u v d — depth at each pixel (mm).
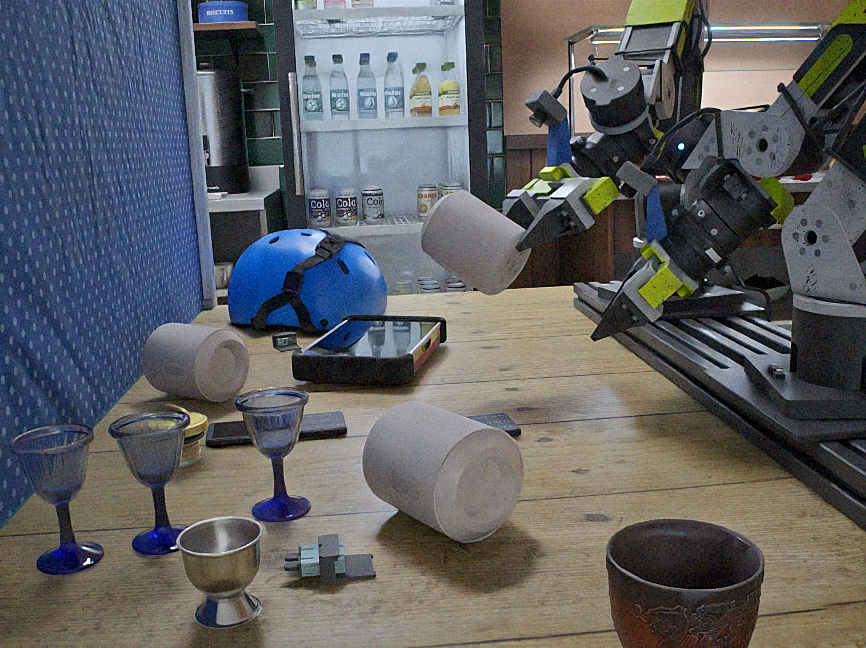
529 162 3153
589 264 2813
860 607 469
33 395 697
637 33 980
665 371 934
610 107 827
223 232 3083
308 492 668
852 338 658
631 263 3252
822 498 613
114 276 947
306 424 807
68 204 808
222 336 897
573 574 524
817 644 438
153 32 1190
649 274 734
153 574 545
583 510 614
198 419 736
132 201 1039
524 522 599
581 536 574
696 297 1066
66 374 777
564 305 1362
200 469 724
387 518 615
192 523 619
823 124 656
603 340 1120
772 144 698
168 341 906
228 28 2728
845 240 656
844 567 514
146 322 1075
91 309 860
